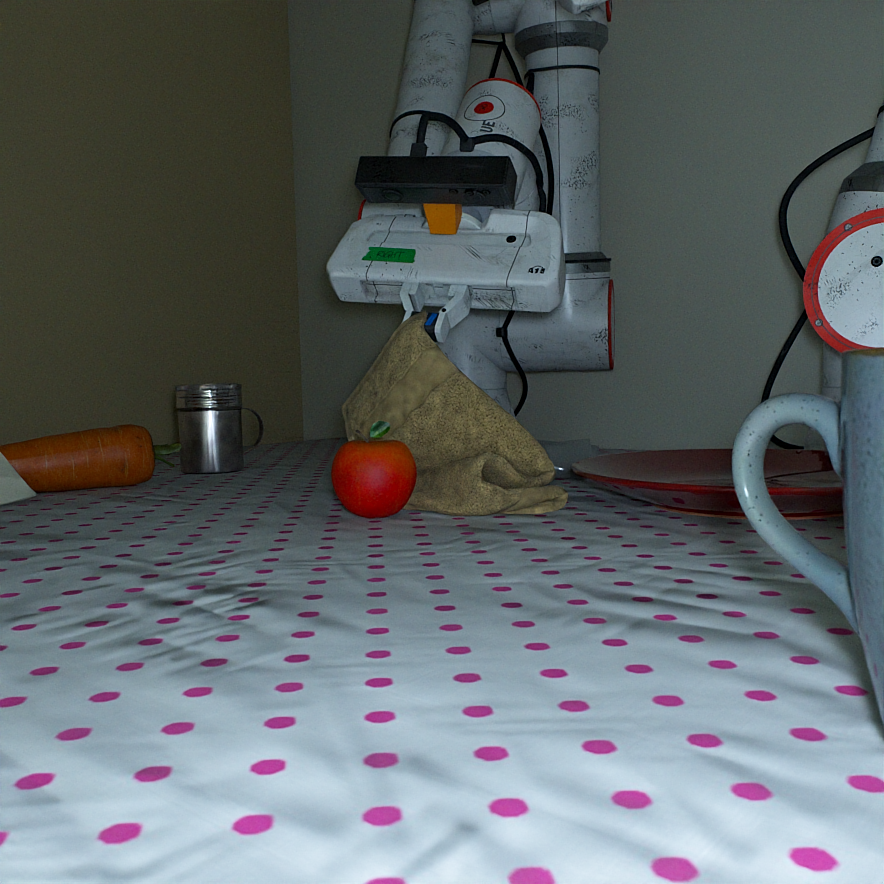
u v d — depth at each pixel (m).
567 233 1.077
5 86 1.287
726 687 0.277
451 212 0.698
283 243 1.687
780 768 0.220
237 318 1.614
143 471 0.830
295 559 0.487
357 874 0.177
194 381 1.551
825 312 0.683
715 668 0.295
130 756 0.235
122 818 0.202
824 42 1.049
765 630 0.336
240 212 1.609
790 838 0.187
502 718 0.256
